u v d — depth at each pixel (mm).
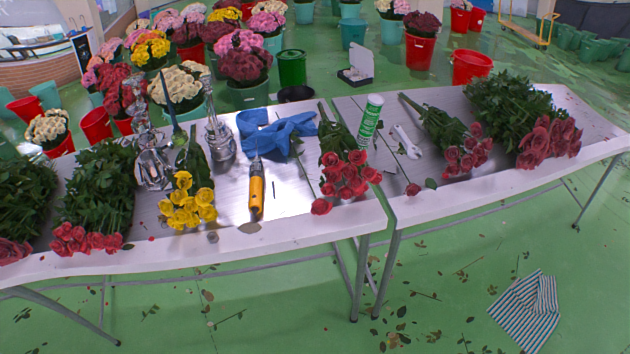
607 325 1213
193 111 2261
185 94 2074
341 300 1567
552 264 1584
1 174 759
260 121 1276
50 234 798
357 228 881
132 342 1262
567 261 1572
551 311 1306
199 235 848
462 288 1571
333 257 1774
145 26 4351
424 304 1521
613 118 3109
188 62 2231
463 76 2875
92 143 2394
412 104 1298
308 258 1544
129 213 892
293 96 2921
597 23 6520
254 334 1412
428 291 1579
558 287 1441
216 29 3077
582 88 3842
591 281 1416
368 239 994
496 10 7625
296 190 983
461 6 4679
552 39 6337
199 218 898
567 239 1711
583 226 1771
